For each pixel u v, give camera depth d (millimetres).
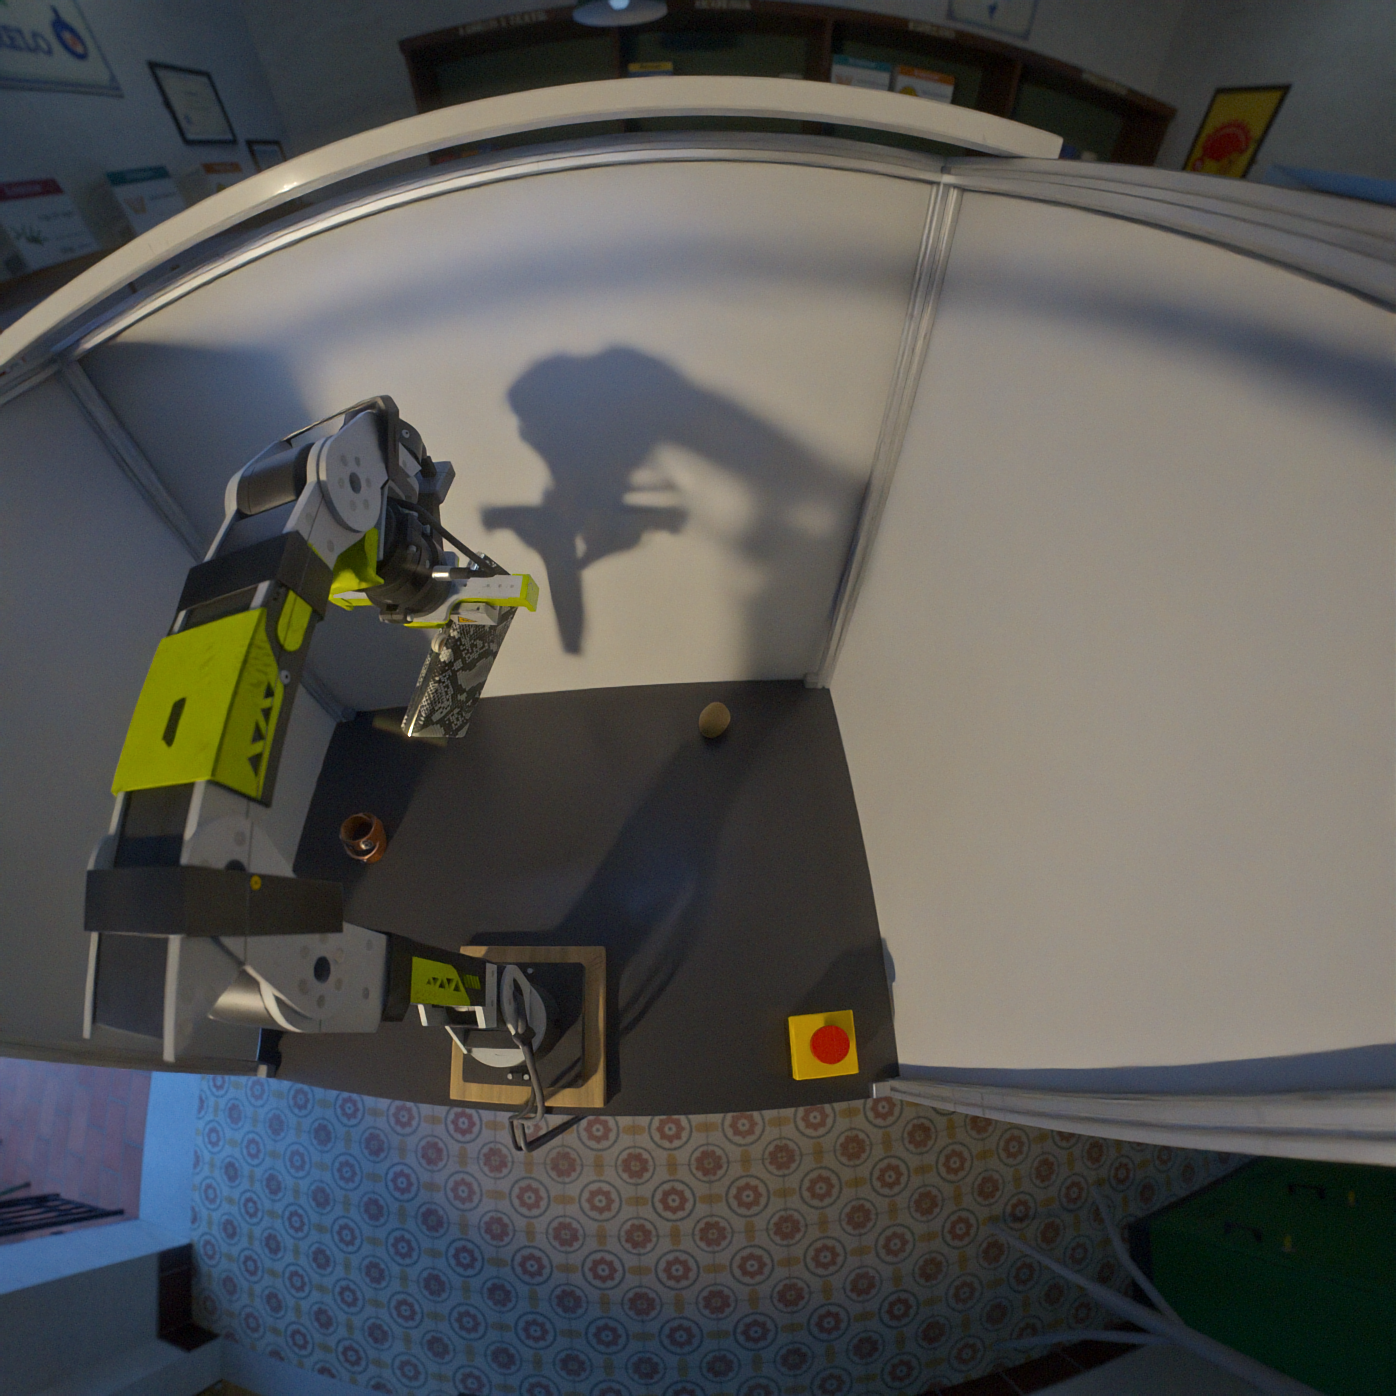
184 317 229
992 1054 330
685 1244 1053
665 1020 549
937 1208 1056
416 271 262
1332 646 96
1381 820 83
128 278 139
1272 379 89
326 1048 524
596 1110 502
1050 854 277
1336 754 99
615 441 429
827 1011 547
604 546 543
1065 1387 654
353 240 227
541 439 420
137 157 530
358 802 691
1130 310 136
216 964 130
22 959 235
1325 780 104
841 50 938
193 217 123
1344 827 96
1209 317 102
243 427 338
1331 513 85
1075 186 117
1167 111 729
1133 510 178
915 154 187
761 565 577
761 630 677
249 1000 156
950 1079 392
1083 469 204
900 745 512
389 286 267
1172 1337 480
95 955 113
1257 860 134
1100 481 194
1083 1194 1012
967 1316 892
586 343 340
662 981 570
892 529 470
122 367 240
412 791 697
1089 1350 741
